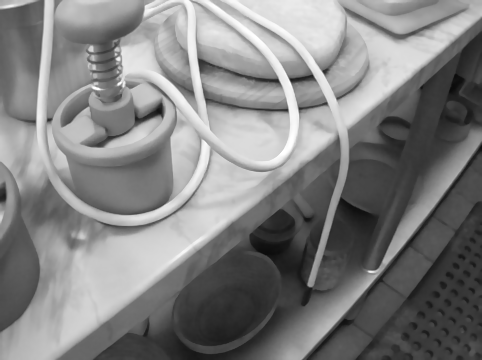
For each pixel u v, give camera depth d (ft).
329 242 2.940
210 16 1.161
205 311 3.071
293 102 1.001
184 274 0.850
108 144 0.787
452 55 1.478
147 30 1.334
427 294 4.096
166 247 0.829
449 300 4.050
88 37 0.624
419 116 2.406
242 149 1.003
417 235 4.615
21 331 0.698
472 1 1.667
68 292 0.756
